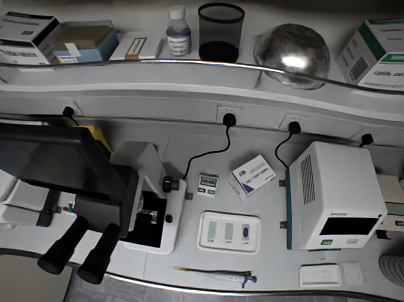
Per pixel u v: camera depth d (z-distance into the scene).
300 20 0.363
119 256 0.600
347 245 0.467
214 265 0.593
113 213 0.281
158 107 0.635
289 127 0.602
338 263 0.574
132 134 0.815
